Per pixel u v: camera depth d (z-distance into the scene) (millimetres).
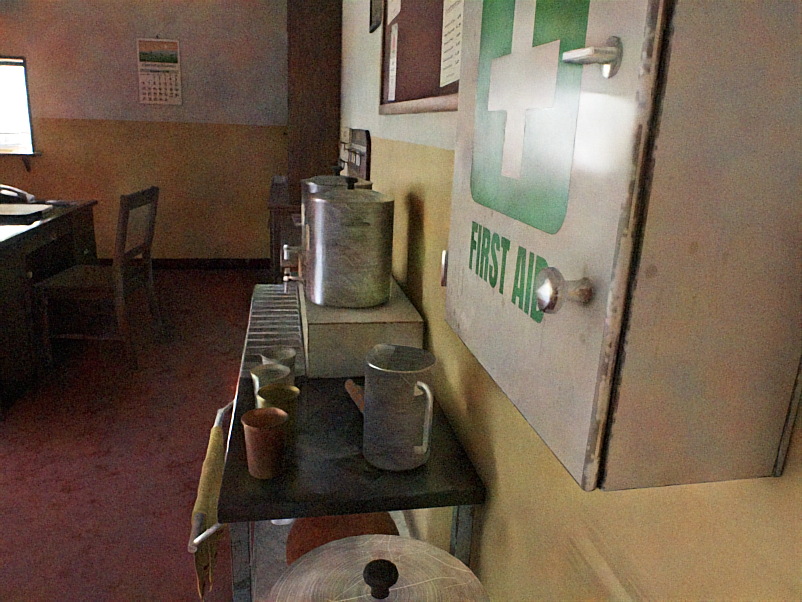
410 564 608
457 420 1151
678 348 348
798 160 328
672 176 317
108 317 3972
